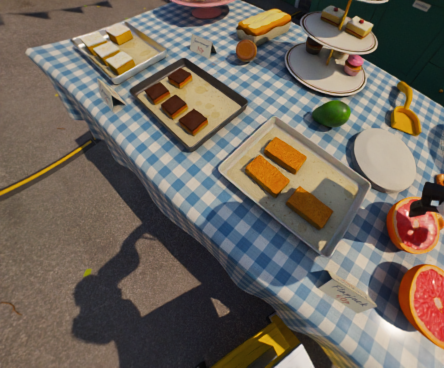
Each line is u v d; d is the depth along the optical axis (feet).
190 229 1.586
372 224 1.400
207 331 2.785
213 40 2.275
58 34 5.822
